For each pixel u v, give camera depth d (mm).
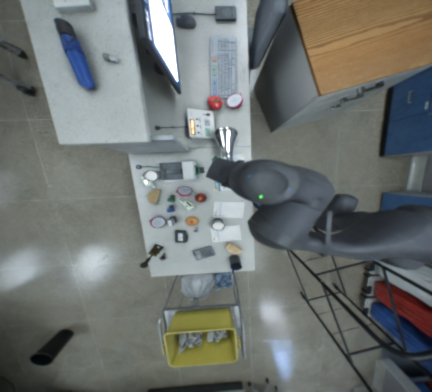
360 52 810
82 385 2202
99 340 2058
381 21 786
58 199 1666
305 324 2147
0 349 2022
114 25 488
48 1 469
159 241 1023
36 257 1788
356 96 1092
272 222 229
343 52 806
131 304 1967
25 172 1597
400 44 810
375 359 2336
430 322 1410
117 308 1970
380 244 245
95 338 2049
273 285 1997
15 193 1635
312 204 213
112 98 528
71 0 456
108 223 1742
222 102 832
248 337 2151
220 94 849
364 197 1806
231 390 2197
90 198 1678
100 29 488
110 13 481
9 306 1901
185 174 827
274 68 1100
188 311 1132
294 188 177
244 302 2032
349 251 250
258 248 1882
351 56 812
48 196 1655
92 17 481
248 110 885
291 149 1661
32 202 1661
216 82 839
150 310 1996
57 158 1583
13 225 1702
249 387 2345
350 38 795
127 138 555
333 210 661
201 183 957
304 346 2227
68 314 1958
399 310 1648
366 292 1884
